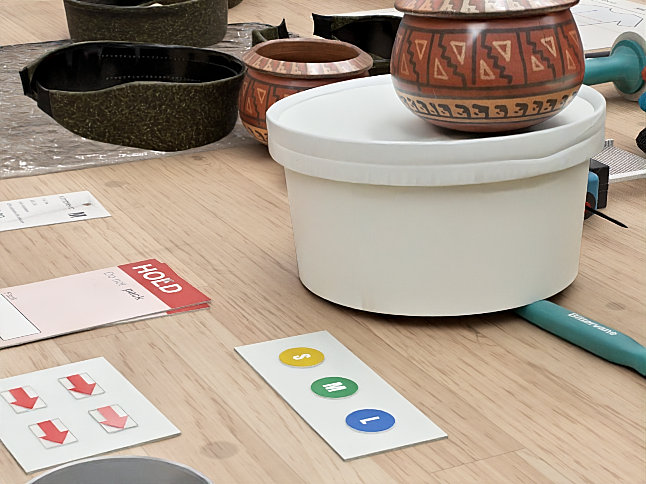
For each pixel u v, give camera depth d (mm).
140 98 845
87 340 617
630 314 648
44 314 638
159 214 768
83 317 635
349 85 725
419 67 598
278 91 839
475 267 617
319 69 833
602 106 639
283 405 562
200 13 1109
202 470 514
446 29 590
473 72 586
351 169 605
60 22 1219
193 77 961
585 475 513
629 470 517
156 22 1092
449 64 589
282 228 749
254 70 854
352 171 605
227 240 732
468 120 599
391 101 691
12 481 505
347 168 606
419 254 615
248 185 815
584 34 1191
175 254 713
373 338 621
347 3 1307
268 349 607
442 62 591
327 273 644
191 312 646
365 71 861
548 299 664
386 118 656
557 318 621
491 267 619
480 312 626
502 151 594
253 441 534
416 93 603
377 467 517
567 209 634
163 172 836
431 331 629
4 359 598
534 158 602
